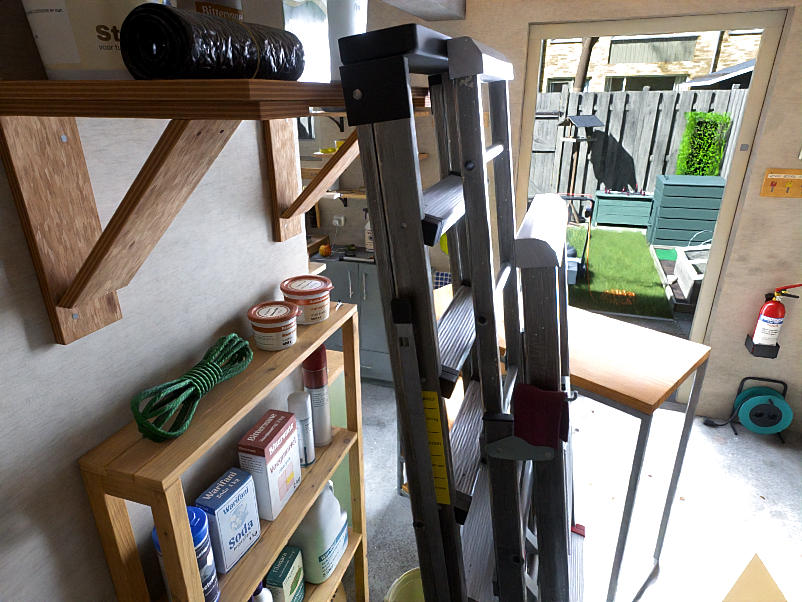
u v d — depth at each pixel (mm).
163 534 772
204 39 497
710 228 6058
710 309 2938
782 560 1642
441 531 829
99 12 543
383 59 601
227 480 1032
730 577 2051
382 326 3163
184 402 883
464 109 728
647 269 5445
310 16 766
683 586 2013
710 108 6827
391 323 726
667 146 7154
